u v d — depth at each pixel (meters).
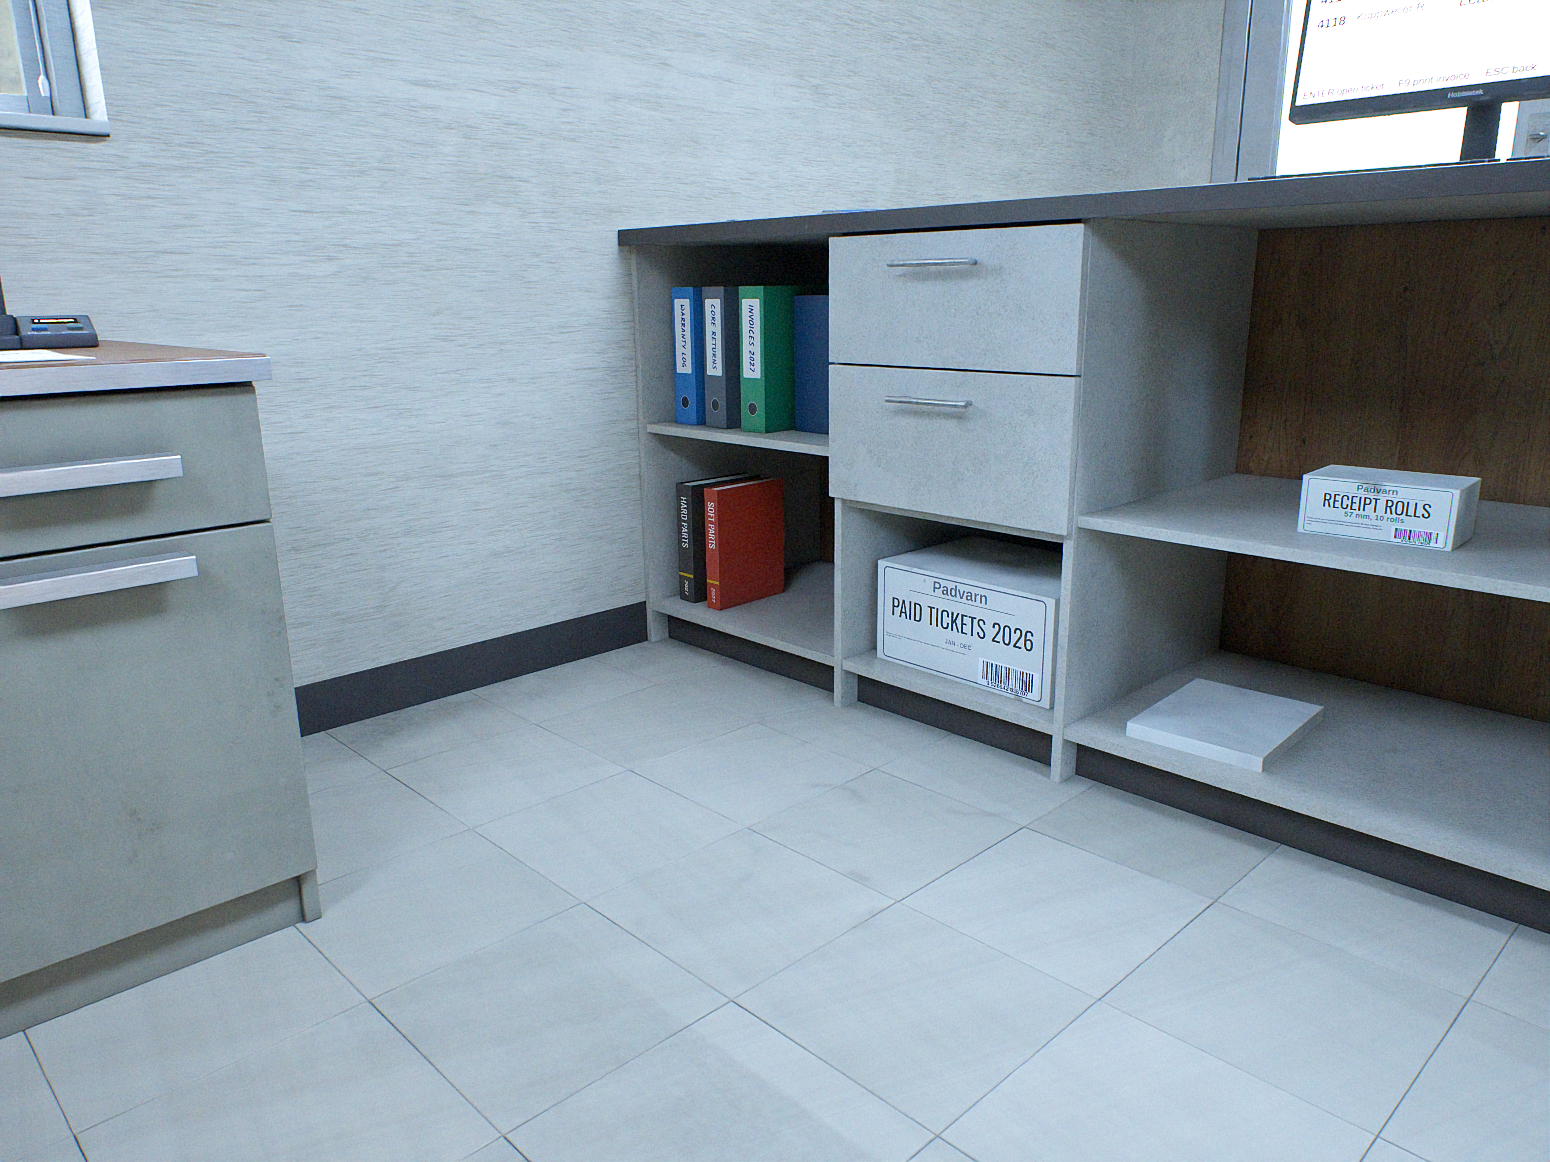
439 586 2.237
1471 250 1.787
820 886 1.546
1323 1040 1.221
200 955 1.386
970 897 1.516
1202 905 1.488
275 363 1.940
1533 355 1.753
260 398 1.933
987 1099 1.137
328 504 2.049
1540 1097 1.132
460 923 1.465
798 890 1.537
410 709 2.222
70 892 1.243
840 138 2.800
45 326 1.453
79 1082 1.177
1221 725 1.775
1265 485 1.995
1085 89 3.513
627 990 1.321
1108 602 1.867
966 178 3.177
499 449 2.278
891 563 2.121
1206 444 2.022
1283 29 3.332
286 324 1.942
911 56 2.929
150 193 1.762
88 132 1.675
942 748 2.005
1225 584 2.187
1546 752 1.718
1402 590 1.956
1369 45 1.656
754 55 2.562
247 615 1.325
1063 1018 1.262
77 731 1.219
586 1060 1.202
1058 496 1.734
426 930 1.450
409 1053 1.216
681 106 2.445
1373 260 1.892
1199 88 3.535
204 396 1.250
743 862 1.614
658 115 2.407
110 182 1.721
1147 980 1.331
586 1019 1.270
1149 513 1.761
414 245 2.077
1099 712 1.899
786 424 2.353
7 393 1.110
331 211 1.961
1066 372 1.683
